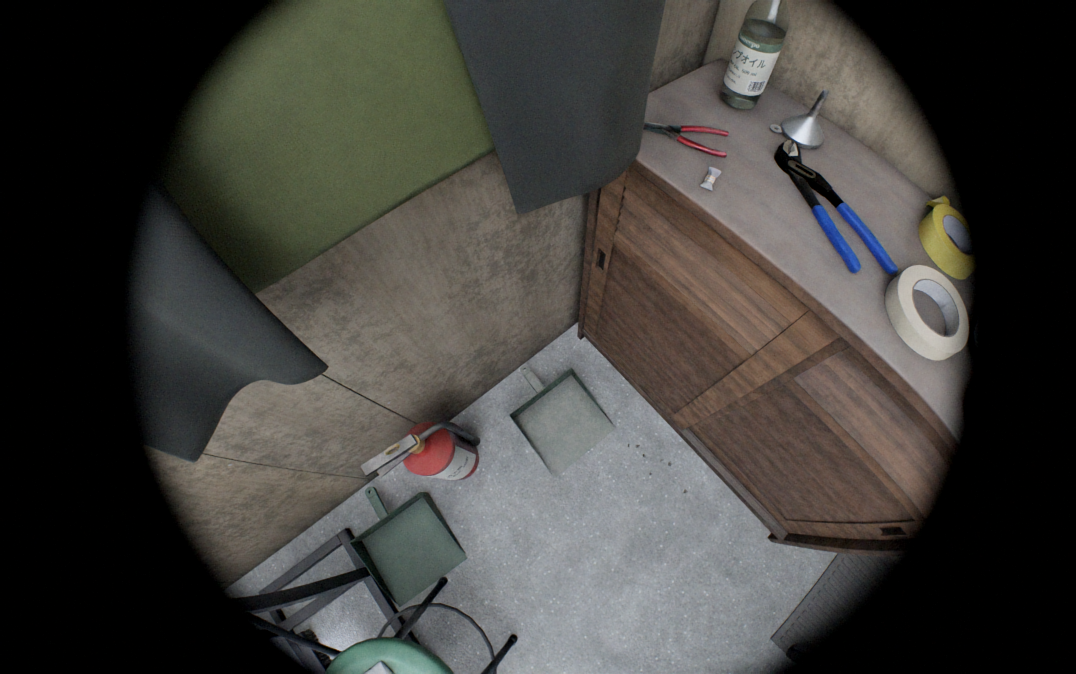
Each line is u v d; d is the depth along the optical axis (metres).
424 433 0.789
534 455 1.143
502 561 1.015
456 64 0.270
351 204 0.299
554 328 1.221
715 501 1.064
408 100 0.267
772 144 0.532
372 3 0.202
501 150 0.314
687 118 0.560
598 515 1.062
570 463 1.129
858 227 0.448
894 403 0.442
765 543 1.004
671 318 0.751
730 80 0.539
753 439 0.812
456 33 0.221
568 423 1.179
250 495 0.712
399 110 0.268
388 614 0.929
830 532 0.748
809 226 0.461
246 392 0.518
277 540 0.964
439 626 0.940
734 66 0.520
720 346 0.671
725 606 0.937
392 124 0.273
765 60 0.487
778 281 0.449
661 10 0.285
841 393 0.515
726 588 0.958
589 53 0.270
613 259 0.794
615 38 0.267
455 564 1.013
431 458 0.820
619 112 0.330
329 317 0.535
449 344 0.835
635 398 1.210
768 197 0.484
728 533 1.023
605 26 0.256
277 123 0.215
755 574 0.969
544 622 0.942
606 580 0.985
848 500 0.639
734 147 0.529
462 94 0.293
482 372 1.083
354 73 0.227
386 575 0.997
